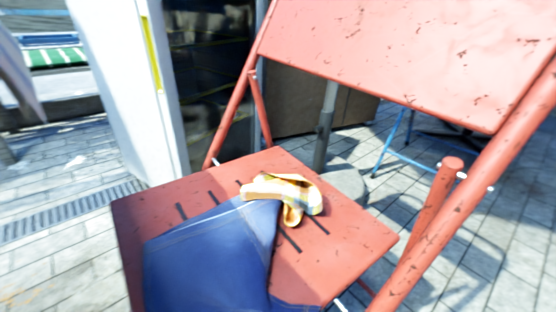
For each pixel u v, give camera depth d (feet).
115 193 3.457
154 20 1.944
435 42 0.862
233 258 1.070
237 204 1.387
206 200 1.417
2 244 2.689
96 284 2.385
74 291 2.320
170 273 1.017
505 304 2.409
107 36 2.377
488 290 2.522
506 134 0.693
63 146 4.422
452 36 0.828
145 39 2.041
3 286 2.328
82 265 2.542
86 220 3.037
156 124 2.605
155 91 2.337
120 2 2.024
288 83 4.279
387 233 1.283
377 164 3.929
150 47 2.084
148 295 0.945
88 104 5.475
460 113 0.780
